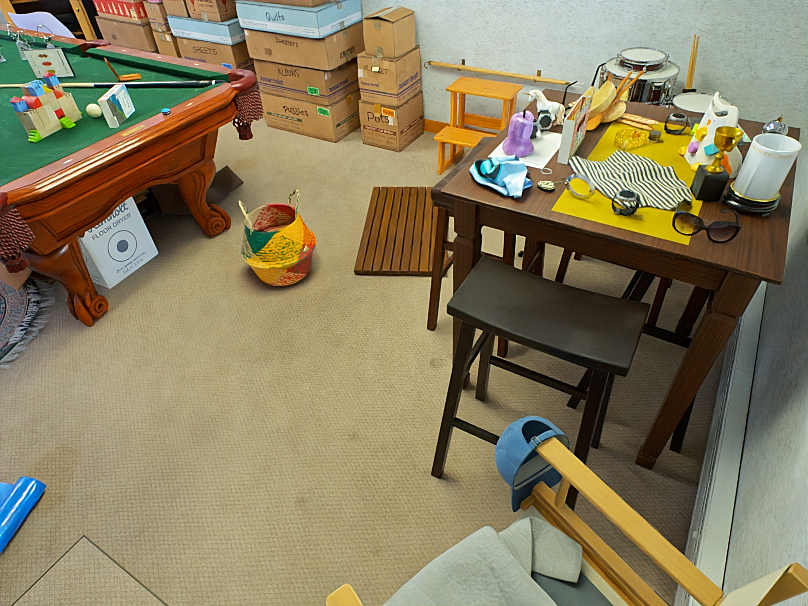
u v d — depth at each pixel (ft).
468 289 4.334
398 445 5.975
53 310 8.015
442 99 11.418
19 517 5.375
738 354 5.933
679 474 5.553
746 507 4.353
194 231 9.453
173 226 9.609
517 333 4.005
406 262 8.271
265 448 6.029
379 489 5.588
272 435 6.155
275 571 5.015
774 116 8.431
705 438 5.856
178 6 12.191
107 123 6.996
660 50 8.189
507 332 4.033
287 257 7.640
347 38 10.839
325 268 8.468
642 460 5.540
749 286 3.747
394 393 6.528
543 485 3.973
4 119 7.274
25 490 5.508
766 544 3.654
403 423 6.193
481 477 5.635
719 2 7.912
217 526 5.371
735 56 8.216
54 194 5.762
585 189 4.484
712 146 4.410
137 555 5.191
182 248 9.075
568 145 4.706
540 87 10.130
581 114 4.692
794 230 6.436
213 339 7.385
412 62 10.674
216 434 6.203
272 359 7.050
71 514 5.543
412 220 9.147
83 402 6.656
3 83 8.415
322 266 8.511
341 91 11.476
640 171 4.538
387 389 6.580
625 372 3.667
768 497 3.950
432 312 7.063
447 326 7.357
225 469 5.853
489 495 5.480
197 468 5.879
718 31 8.135
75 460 6.031
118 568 5.087
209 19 11.919
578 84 9.723
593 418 4.115
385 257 8.394
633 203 4.207
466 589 3.319
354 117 12.142
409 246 8.584
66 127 6.920
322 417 6.311
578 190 4.477
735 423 5.271
